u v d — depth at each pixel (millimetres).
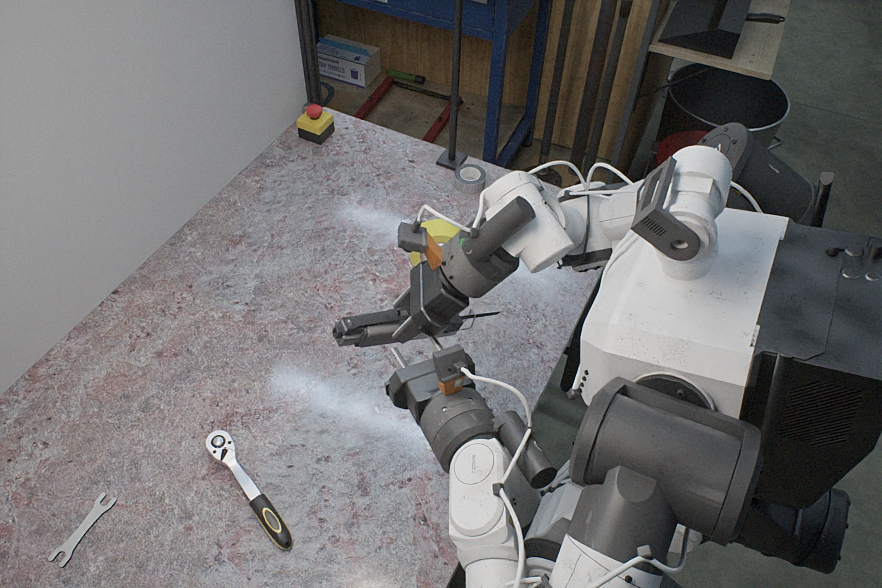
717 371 698
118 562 1169
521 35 2777
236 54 1619
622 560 617
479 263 936
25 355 1380
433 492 1263
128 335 1461
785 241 787
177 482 1260
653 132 3161
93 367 1409
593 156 2591
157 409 1353
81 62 1257
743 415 710
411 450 1314
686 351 711
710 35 1945
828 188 791
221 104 1634
